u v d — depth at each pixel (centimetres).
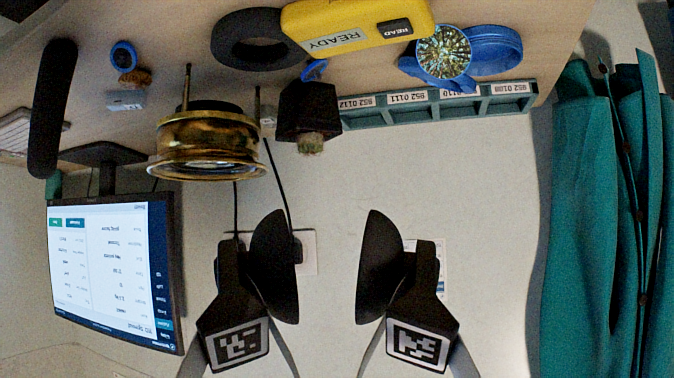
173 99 50.6
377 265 11.4
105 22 28.1
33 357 74.3
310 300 71.0
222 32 31.2
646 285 39.4
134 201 69.6
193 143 38.9
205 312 9.2
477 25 35.1
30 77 33.4
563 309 52.0
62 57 27.9
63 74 28.4
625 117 44.8
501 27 34.6
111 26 29.2
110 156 75.2
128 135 65.3
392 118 59.0
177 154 38.8
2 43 27.3
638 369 37.1
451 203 66.2
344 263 70.2
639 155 43.5
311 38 31.7
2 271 70.5
